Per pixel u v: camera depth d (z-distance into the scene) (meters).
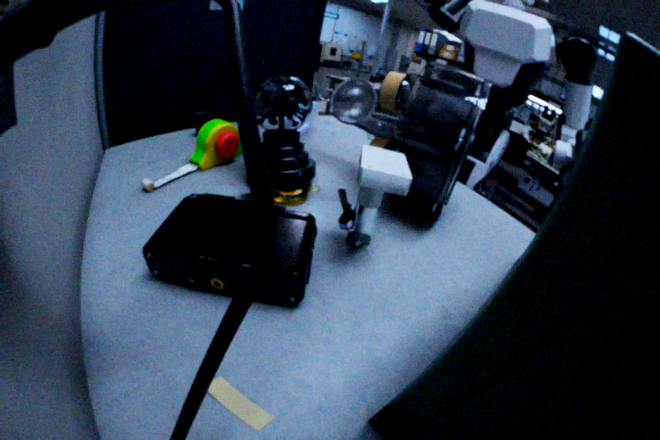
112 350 0.130
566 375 0.051
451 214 0.370
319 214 0.306
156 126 0.472
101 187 0.272
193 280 0.184
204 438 0.110
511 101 0.571
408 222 0.328
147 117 0.443
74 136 0.206
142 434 0.096
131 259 0.197
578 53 0.354
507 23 0.425
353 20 5.103
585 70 0.372
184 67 0.431
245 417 0.128
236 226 0.203
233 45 0.060
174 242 0.175
